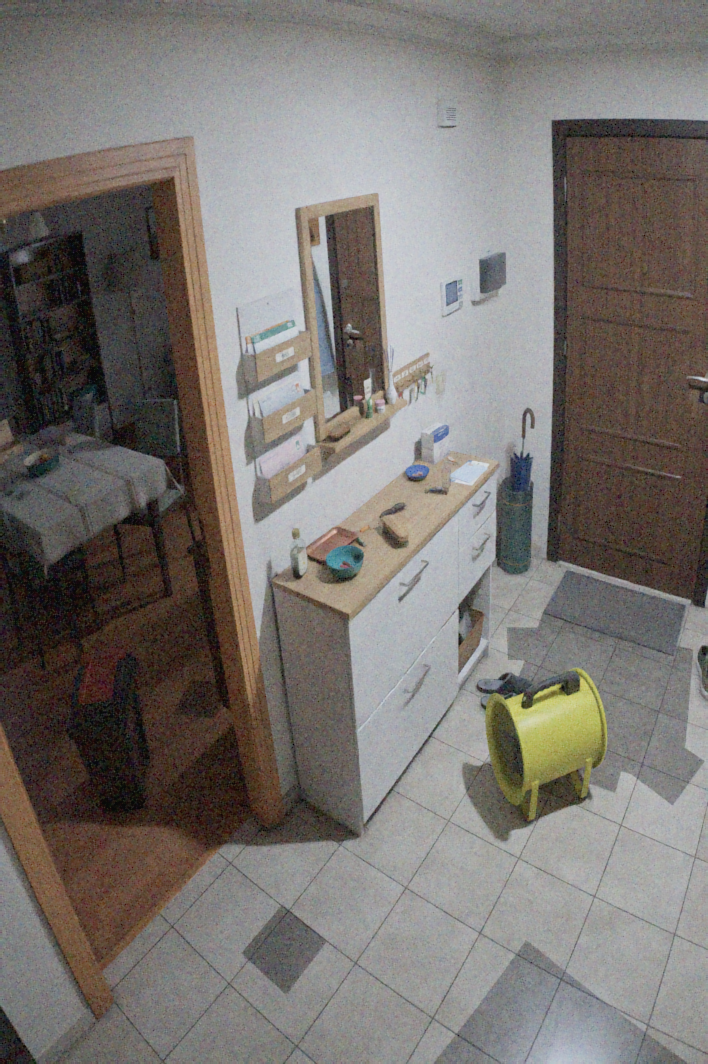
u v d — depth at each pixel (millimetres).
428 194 2789
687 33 2432
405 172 2617
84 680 2627
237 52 1795
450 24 2584
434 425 3003
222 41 1741
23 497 3656
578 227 3184
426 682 2690
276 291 2126
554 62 2944
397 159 2555
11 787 1571
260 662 2346
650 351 3145
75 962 1813
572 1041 1711
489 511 2942
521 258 3464
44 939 1726
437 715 2847
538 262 3405
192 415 1982
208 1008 1959
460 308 3194
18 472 4029
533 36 2885
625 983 1823
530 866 2274
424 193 2761
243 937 2179
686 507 3269
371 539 2470
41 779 2891
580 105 2942
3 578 4590
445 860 2360
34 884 1659
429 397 3073
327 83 2139
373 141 2407
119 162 1542
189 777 2856
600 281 3205
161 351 7228
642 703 2857
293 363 2157
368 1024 1872
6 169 1303
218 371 1958
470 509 2763
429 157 2749
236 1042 1854
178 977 2057
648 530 3468
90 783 2859
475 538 2858
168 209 1748
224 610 2225
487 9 2367
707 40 2399
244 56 1819
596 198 3065
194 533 4527
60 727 3193
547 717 2357
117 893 2358
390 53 2397
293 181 2096
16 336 5606
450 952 2045
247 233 1975
